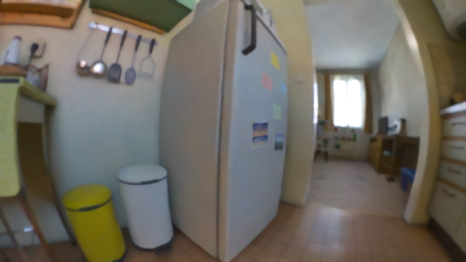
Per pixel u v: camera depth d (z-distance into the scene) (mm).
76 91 418
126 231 609
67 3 192
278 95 720
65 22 247
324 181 1718
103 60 497
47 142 319
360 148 3267
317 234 707
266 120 621
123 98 631
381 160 1850
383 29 1315
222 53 459
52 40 235
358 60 2656
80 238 283
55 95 330
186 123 591
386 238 479
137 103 702
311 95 1043
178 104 634
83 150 479
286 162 1192
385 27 1244
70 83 384
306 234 724
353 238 590
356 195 1181
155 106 795
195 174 560
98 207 358
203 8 617
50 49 244
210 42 498
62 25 241
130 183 483
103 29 436
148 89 743
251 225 608
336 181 1686
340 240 606
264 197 685
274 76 669
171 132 678
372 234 565
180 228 686
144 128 754
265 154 640
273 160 725
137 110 707
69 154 417
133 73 651
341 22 1648
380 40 1622
